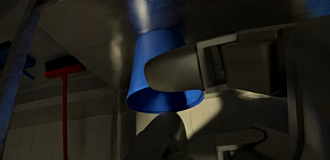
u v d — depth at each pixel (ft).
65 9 1.921
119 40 2.450
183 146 0.257
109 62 2.880
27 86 4.765
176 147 0.242
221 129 3.309
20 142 4.279
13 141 4.349
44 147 4.050
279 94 0.227
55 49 3.564
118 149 3.228
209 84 0.305
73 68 3.577
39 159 3.953
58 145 3.982
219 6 2.070
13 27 2.919
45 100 4.618
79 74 4.469
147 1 1.941
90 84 4.446
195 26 2.331
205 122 3.429
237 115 3.341
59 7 1.888
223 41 0.280
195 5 2.036
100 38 2.384
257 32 0.228
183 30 2.379
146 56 2.121
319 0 2.013
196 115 3.524
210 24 2.318
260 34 0.225
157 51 2.107
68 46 2.461
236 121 3.302
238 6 2.083
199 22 2.274
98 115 4.021
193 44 0.313
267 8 2.125
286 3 2.060
